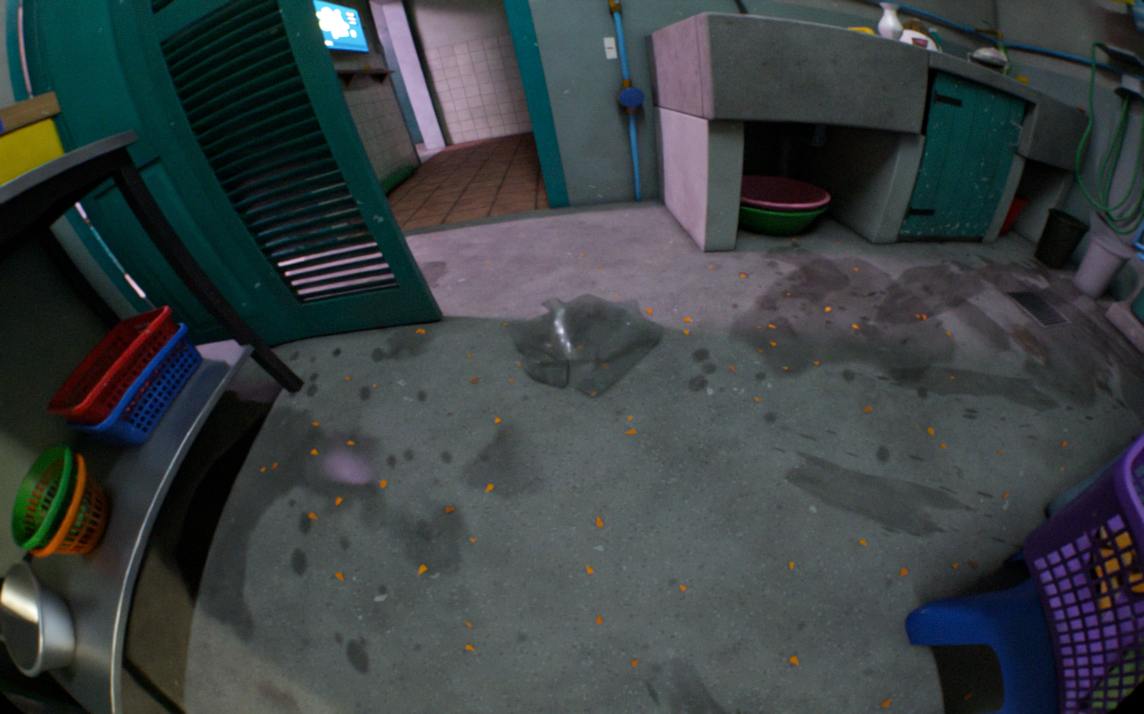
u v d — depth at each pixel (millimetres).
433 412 749
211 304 613
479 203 1786
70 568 244
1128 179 418
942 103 657
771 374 718
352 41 1667
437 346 918
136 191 405
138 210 428
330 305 935
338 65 1687
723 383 719
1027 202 923
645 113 1258
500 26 2813
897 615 313
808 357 738
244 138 574
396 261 844
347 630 396
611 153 1393
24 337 386
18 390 355
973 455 475
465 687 328
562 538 517
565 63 1096
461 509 572
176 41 339
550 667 353
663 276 1046
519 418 714
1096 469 328
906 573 360
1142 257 413
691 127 924
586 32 998
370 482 625
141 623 318
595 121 1285
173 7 263
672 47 819
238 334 682
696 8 899
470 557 502
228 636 351
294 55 448
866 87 660
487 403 754
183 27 316
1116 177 477
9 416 316
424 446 683
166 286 777
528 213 1571
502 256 1263
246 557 492
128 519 355
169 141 515
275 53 446
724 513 513
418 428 720
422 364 872
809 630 338
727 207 1008
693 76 774
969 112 653
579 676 338
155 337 643
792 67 651
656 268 1085
